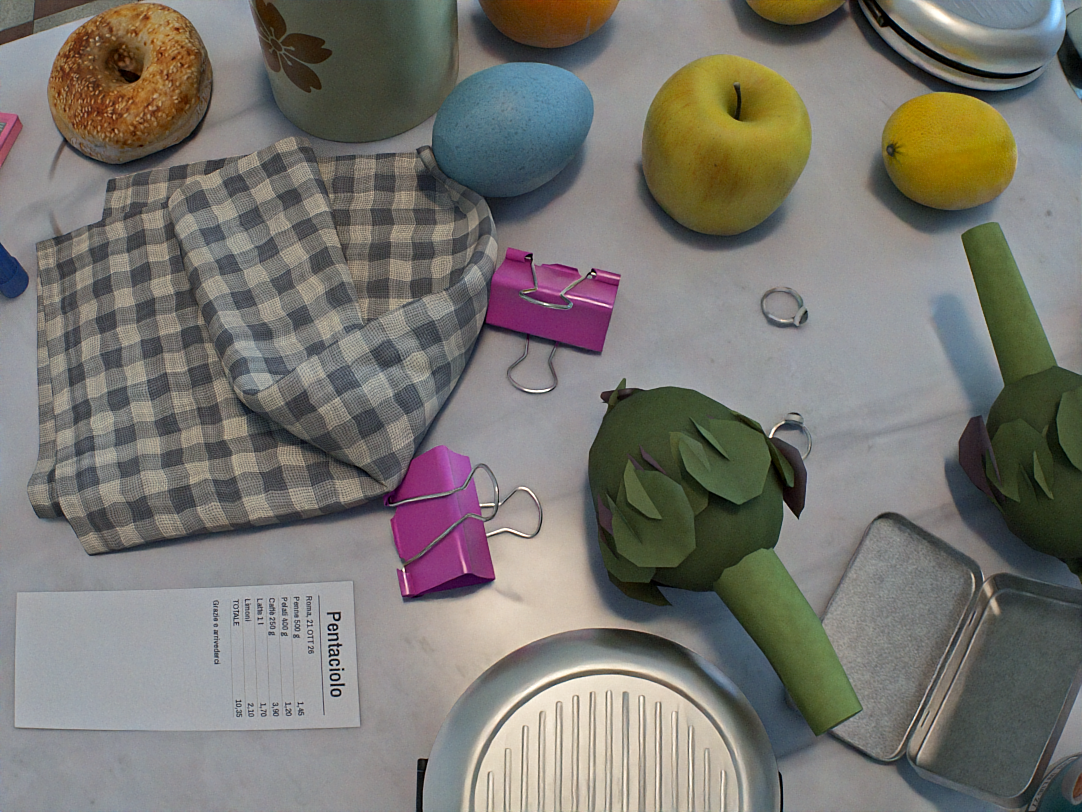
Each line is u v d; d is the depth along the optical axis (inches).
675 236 17.70
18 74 18.90
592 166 18.19
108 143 17.14
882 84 19.33
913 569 15.57
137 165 17.99
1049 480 13.83
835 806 14.16
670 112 15.91
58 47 19.18
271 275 16.55
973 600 15.28
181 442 15.43
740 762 12.77
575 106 16.50
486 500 15.81
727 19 19.78
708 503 13.23
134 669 14.56
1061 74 19.88
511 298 16.27
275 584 15.19
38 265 17.04
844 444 16.35
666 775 12.74
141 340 16.26
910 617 15.27
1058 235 18.17
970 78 18.70
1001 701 14.05
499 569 15.41
